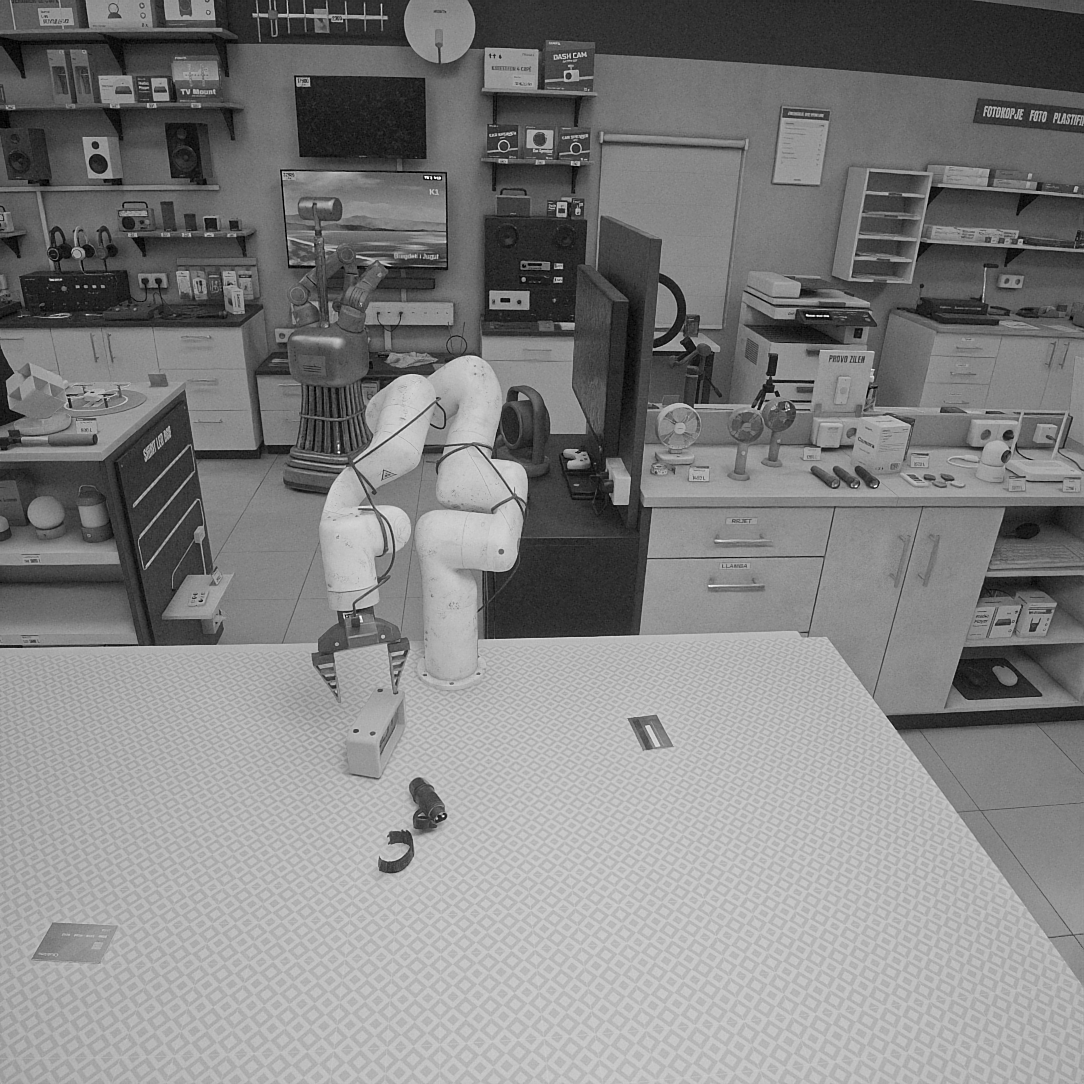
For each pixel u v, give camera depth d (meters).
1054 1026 0.863
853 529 2.299
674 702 1.400
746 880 1.052
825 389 2.549
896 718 2.693
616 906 1.011
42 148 4.348
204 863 1.047
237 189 4.652
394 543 1.208
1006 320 5.087
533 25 4.407
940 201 5.004
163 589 2.492
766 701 1.409
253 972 0.907
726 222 4.954
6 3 3.874
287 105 4.481
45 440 2.109
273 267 4.864
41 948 0.915
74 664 1.438
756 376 4.840
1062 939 1.957
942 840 1.120
